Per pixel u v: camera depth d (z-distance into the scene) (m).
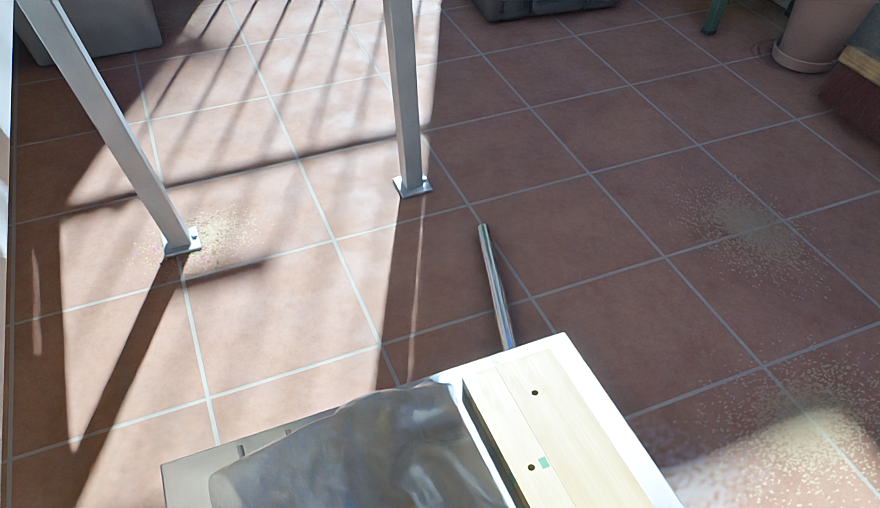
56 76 1.214
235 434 0.726
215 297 0.858
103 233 0.937
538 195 1.001
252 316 0.838
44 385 0.766
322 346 0.807
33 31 1.171
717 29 1.360
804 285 0.883
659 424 0.739
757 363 0.797
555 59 1.272
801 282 0.887
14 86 1.190
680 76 1.235
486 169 1.042
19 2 0.586
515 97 1.181
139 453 0.710
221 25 1.350
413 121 0.883
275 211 0.971
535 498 0.441
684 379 0.780
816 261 0.913
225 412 0.744
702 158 1.067
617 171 1.042
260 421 0.737
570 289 0.874
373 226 0.951
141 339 0.812
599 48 1.302
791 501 0.681
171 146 1.074
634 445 0.488
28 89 1.184
